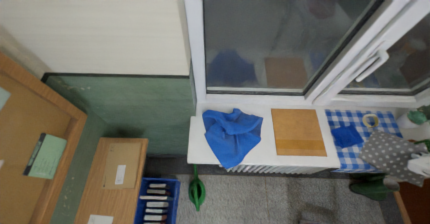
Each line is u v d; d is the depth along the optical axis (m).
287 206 1.649
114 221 0.860
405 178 0.831
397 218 1.603
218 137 0.923
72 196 0.849
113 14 0.473
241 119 0.987
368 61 0.678
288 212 1.628
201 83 0.869
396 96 0.931
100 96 0.840
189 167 1.805
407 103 0.930
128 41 0.550
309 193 1.695
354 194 1.690
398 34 0.572
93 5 0.453
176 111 0.952
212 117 0.959
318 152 0.903
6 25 0.513
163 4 0.445
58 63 0.648
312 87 0.908
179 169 1.797
